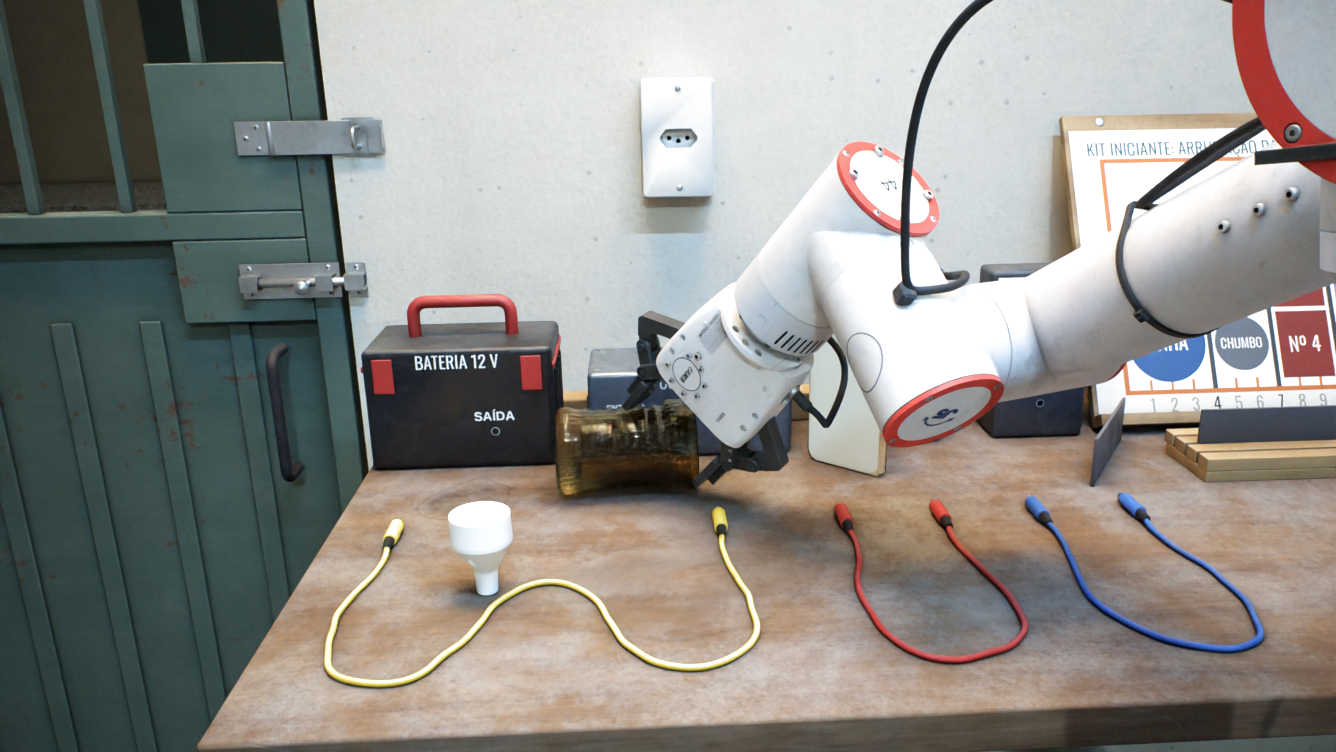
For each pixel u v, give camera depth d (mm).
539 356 939
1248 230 508
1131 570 764
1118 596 729
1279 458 911
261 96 1071
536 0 1056
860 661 656
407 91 1076
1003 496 892
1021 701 614
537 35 1066
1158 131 1095
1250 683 628
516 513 874
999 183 1138
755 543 814
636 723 599
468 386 945
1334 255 316
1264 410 937
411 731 595
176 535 1234
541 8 1059
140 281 1142
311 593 749
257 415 1190
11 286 1136
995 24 1087
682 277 1150
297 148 1082
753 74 1089
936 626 694
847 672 645
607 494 908
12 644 1265
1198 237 534
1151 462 960
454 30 1061
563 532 838
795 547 807
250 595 1263
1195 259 538
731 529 839
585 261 1139
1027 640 677
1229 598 724
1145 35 1099
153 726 1310
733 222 1135
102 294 1144
